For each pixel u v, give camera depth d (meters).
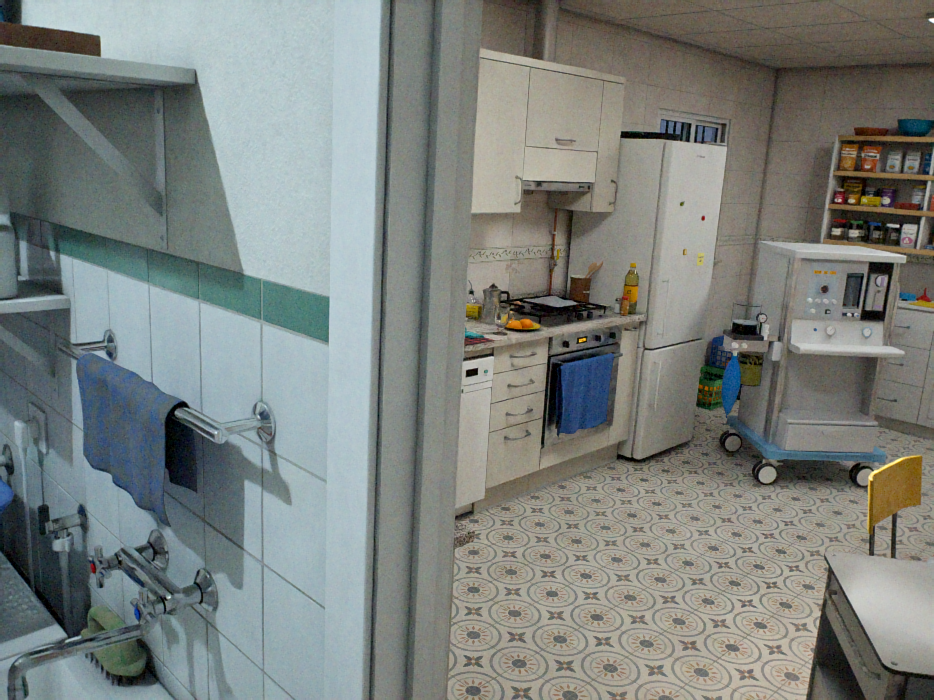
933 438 5.469
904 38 4.669
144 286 1.123
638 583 3.361
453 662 2.763
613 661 2.818
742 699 2.647
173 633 1.199
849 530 3.981
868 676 1.463
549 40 4.108
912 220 5.754
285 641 0.955
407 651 0.859
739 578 3.448
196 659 1.150
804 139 6.232
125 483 1.053
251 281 0.911
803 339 4.415
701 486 4.443
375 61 0.696
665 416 4.790
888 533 3.970
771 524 4.003
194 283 1.012
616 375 4.442
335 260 0.773
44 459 1.559
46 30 0.908
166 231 1.051
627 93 5.001
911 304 5.450
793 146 6.299
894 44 4.908
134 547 1.169
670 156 4.301
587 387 4.149
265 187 0.868
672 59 5.273
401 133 0.717
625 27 4.859
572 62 4.580
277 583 0.952
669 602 3.225
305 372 0.853
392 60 0.698
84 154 1.228
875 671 1.481
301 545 0.902
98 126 1.176
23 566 1.767
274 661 0.981
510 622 3.024
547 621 3.044
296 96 0.806
